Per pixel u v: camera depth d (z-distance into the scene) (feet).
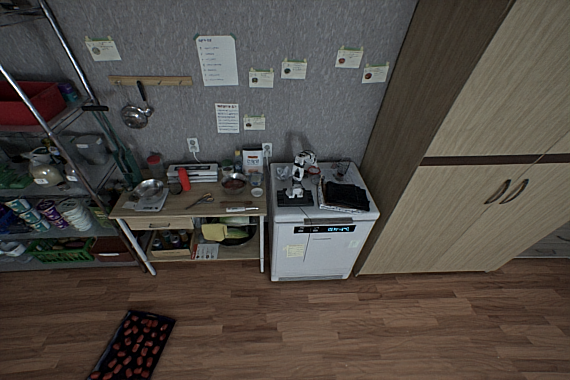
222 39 4.340
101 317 6.025
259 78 4.828
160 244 6.269
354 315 6.156
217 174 5.884
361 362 5.427
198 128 5.527
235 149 5.965
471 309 6.337
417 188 4.484
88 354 5.472
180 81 4.754
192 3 3.982
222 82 4.852
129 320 5.899
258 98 5.113
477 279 6.949
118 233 5.618
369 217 4.915
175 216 5.052
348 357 5.491
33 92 4.330
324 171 5.825
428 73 3.833
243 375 5.216
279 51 4.515
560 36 2.897
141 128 5.460
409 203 4.763
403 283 6.807
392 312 6.227
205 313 6.130
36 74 4.635
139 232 7.136
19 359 5.434
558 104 3.473
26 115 3.821
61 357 5.440
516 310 6.367
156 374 5.212
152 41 4.319
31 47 4.345
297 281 6.804
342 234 5.276
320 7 4.092
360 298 6.477
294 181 4.908
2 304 6.264
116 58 4.474
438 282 6.851
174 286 6.629
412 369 5.364
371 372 5.301
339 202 4.876
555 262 7.436
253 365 5.348
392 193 4.912
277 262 5.959
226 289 6.598
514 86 3.253
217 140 5.767
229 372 5.250
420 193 4.580
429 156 3.980
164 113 5.243
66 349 5.545
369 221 5.009
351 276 6.939
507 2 2.713
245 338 5.733
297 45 4.461
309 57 4.609
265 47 4.460
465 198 4.737
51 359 5.418
